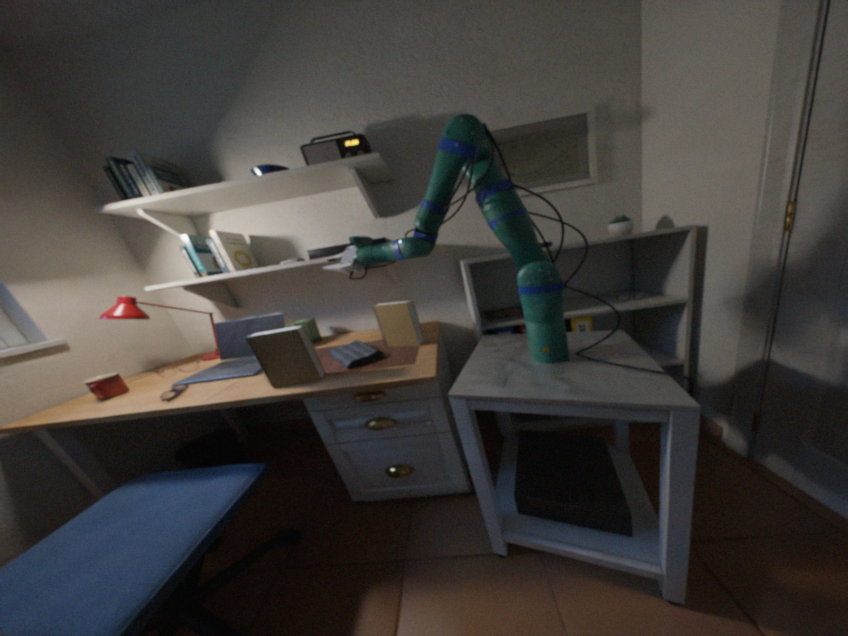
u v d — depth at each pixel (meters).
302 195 1.171
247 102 1.075
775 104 0.657
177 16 0.992
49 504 0.881
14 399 0.864
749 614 0.588
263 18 0.986
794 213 0.681
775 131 0.669
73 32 1.009
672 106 0.922
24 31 0.980
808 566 0.650
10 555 0.791
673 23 0.853
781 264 0.731
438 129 1.087
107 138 1.134
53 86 1.077
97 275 1.145
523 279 0.608
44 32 0.993
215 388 0.861
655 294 1.122
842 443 0.701
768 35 0.648
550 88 1.031
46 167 1.071
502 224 0.589
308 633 0.671
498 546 0.753
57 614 0.466
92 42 1.025
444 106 1.060
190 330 1.428
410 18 0.974
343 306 1.356
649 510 0.733
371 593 0.734
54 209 1.064
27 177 1.013
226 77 1.050
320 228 1.231
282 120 1.093
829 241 0.632
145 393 0.921
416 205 1.186
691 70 0.835
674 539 0.545
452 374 1.471
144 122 1.110
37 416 0.860
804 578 0.630
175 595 0.672
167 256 1.297
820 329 0.686
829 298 0.656
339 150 1.002
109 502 0.718
